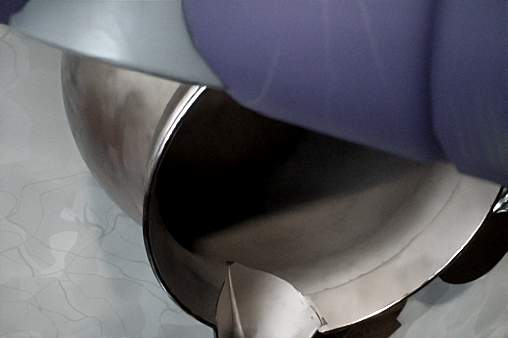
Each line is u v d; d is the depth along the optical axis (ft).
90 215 0.769
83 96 0.513
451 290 1.014
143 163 0.476
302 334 0.552
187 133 0.676
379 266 0.567
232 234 0.645
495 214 0.891
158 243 0.473
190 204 0.662
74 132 0.546
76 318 0.832
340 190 0.666
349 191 0.659
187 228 0.633
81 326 0.841
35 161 0.718
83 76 0.509
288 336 0.556
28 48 0.659
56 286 0.801
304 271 0.575
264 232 0.650
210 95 0.676
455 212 0.551
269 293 0.566
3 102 0.677
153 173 0.429
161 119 0.453
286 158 0.698
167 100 0.454
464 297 1.030
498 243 0.920
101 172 0.533
